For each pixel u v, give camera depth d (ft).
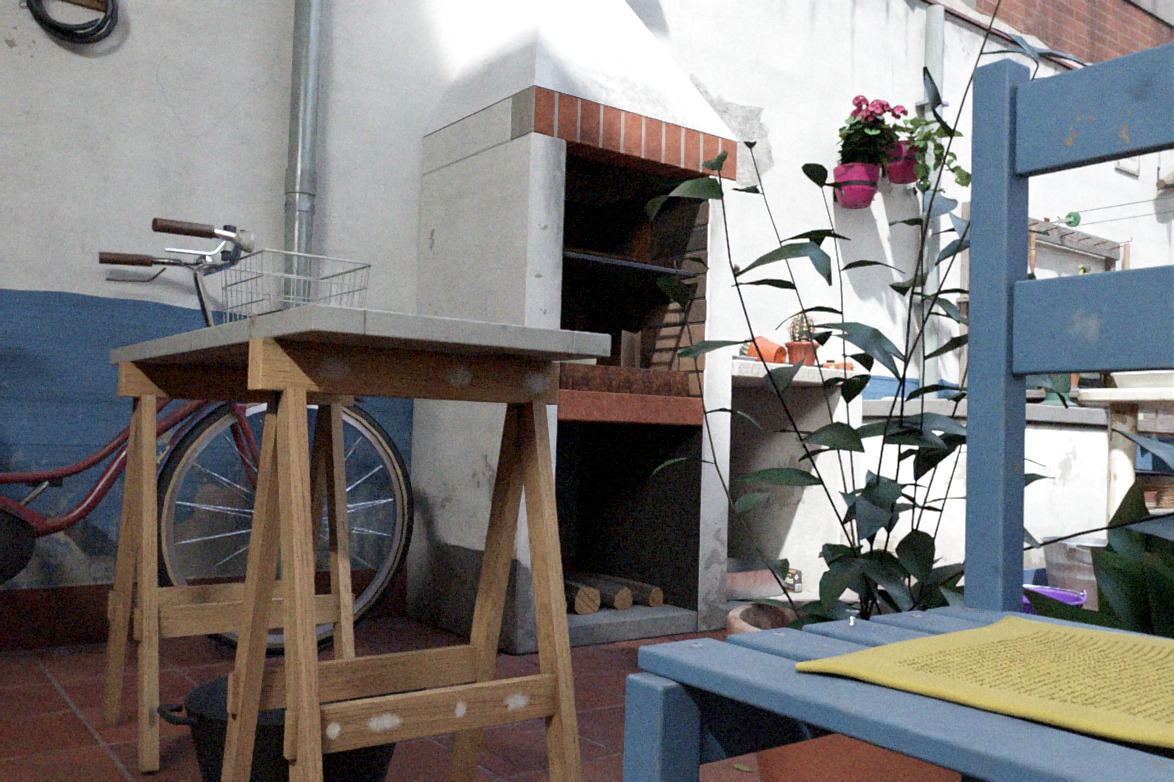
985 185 2.522
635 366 9.946
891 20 14.711
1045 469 11.831
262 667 4.083
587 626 8.807
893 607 3.840
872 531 3.357
